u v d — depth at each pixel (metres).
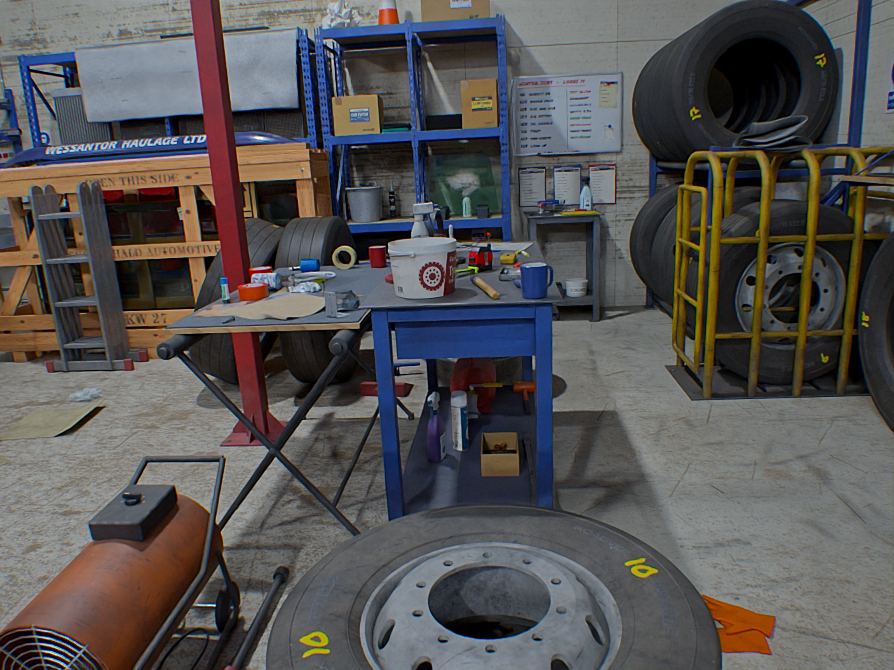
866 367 3.142
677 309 3.881
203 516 1.799
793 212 3.354
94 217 4.361
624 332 4.884
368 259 5.272
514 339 2.019
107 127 5.007
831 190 3.985
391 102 5.386
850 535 2.211
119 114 4.889
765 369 3.585
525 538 1.781
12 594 2.106
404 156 5.497
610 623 1.478
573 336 4.846
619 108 5.262
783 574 2.033
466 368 2.986
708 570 2.079
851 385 3.567
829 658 1.677
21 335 4.818
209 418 3.590
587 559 1.670
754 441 2.975
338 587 1.586
